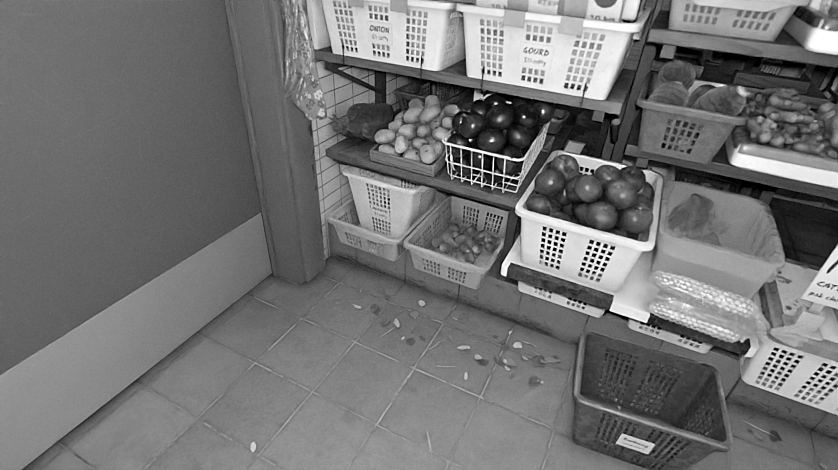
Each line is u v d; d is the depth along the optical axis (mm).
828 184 858
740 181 2174
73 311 990
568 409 1186
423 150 1264
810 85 1439
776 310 1014
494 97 1253
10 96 782
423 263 1381
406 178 1321
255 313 1428
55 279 937
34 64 800
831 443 1131
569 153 1341
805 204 1887
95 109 914
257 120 1268
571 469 1051
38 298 917
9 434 937
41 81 817
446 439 1101
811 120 901
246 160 1323
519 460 1064
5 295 862
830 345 929
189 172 1159
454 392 1215
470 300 1479
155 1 959
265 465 1028
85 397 1071
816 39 722
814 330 948
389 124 1389
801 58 768
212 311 1371
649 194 1108
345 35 1191
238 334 1352
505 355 1330
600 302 1060
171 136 1084
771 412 1180
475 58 1030
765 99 1023
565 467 1055
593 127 2978
